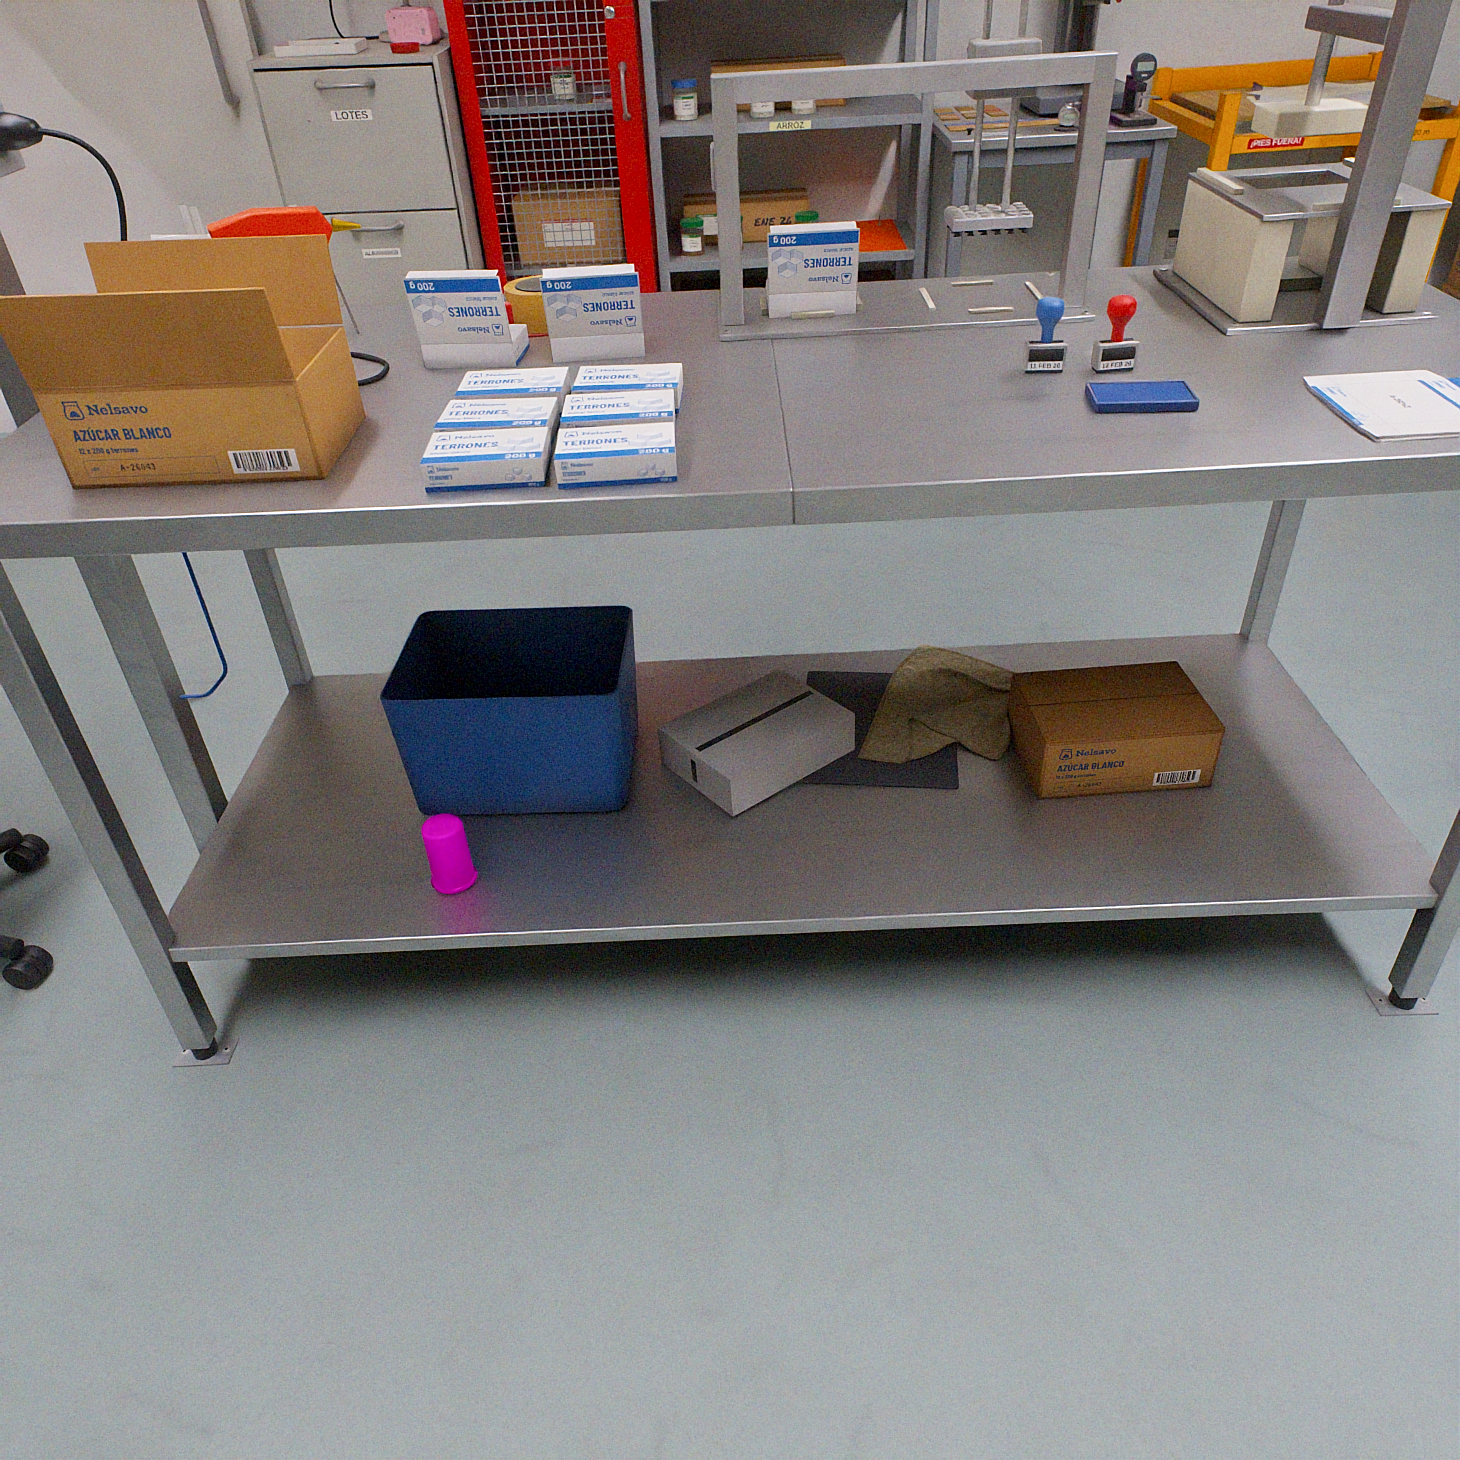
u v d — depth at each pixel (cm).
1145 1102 155.1
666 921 155.4
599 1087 160.7
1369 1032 163.1
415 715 163.4
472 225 314.0
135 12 311.1
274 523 116.3
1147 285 166.7
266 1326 135.9
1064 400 131.5
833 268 155.3
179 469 121.0
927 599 268.2
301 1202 148.5
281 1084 163.7
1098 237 366.6
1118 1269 136.8
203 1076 165.5
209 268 127.9
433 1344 133.2
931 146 345.2
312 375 120.0
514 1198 147.5
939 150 351.3
